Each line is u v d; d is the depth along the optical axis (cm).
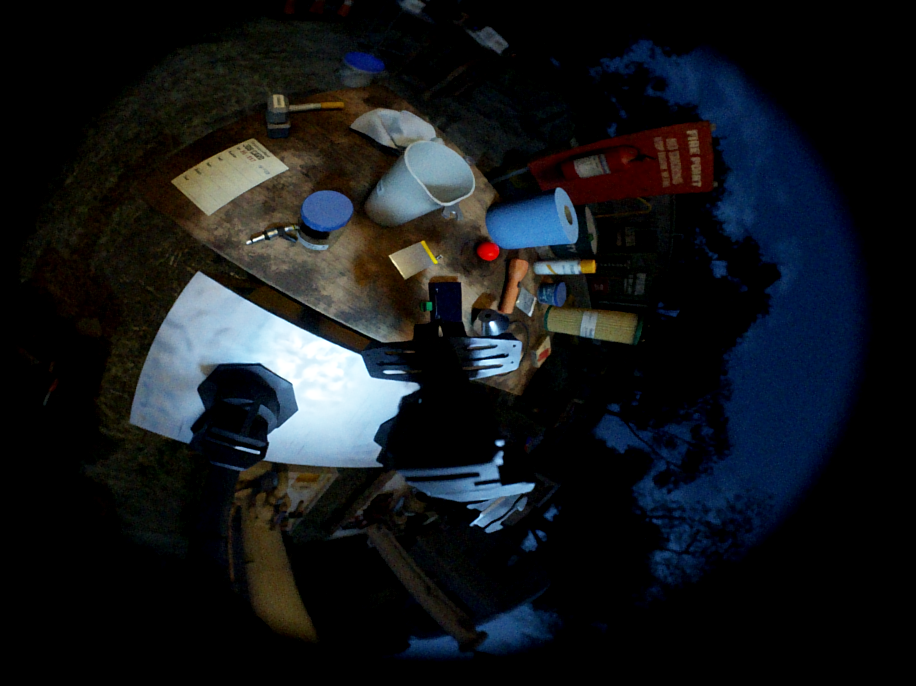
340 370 38.6
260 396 24.0
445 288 37.8
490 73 68.5
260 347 28.0
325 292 26.7
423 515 105.6
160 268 39.6
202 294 20.1
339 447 39.4
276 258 21.3
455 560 88.4
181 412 16.5
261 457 16.0
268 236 18.5
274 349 29.7
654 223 152.6
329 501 104.0
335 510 107.2
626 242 154.1
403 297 35.1
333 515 105.2
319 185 21.7
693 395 145.2
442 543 123.6
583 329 62.1
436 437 7.7
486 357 19.1
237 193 14.8
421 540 124.4
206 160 9.6
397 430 8.7
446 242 38.6
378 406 45.6
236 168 13.1
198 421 18.2
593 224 126.3
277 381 29.6
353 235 27.4
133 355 31.6
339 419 39.2
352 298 29.5
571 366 464.2
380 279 31.8
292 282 23.4
